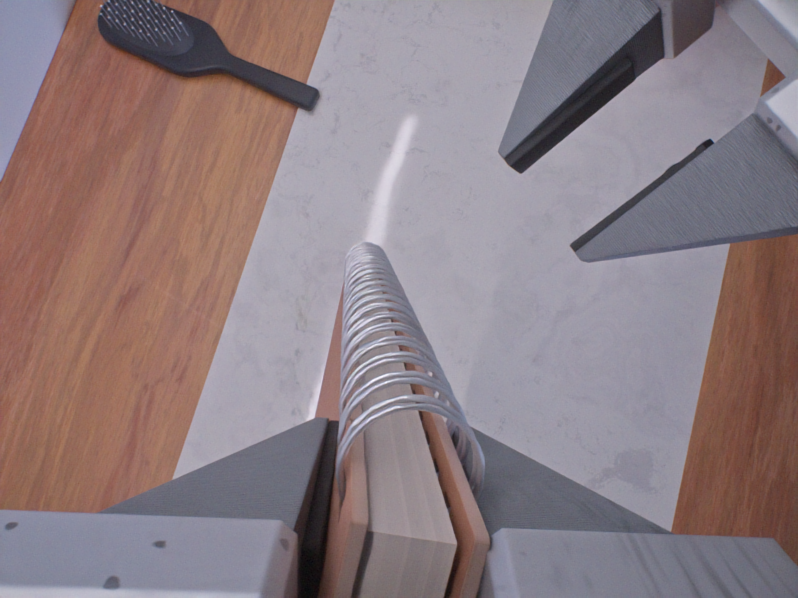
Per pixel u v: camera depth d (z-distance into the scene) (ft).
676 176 0.363
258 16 1.901
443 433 0.259
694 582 0.171
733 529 1.622
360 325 0.344
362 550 0.185
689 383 1.685
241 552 0.172
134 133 1.840
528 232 1.766
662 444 1.659
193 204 1.799
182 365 1.718
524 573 0.170
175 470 1.665
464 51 1.866
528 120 0.405
